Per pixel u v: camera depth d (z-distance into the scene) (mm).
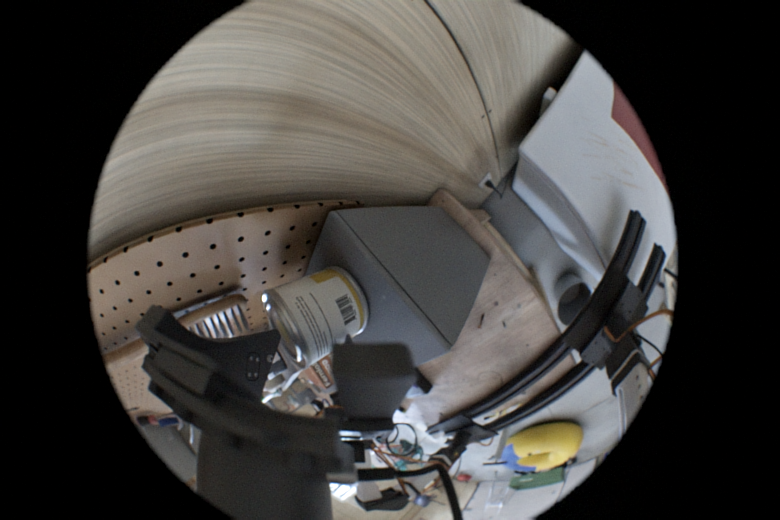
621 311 123
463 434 424
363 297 160
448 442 528
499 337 373
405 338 148
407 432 2438
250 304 193
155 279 62
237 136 75
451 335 138
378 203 278
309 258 220
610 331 131
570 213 279
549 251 854
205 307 116
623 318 117
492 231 887
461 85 146
